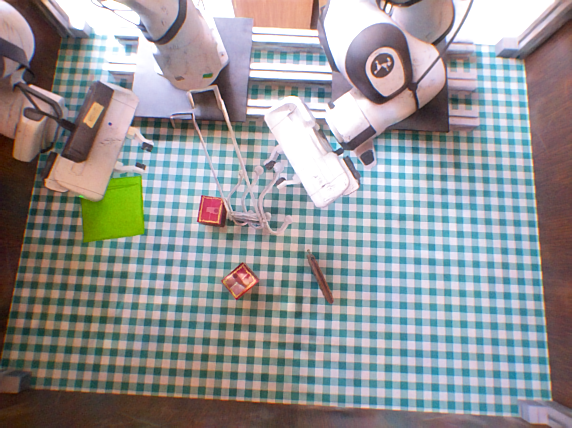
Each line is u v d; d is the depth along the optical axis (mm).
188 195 834
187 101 828
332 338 773
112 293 792
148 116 821
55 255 808
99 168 535
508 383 756
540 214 811
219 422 642
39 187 838
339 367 762
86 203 828
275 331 776
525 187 835
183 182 840
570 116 739
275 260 805
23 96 476
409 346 770
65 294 792
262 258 806
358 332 776
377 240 813
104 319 782
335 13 494
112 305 787
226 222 821
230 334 775
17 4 762
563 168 751
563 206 745
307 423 657
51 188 510
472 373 759
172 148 855
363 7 464
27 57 470
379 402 749
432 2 521
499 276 797
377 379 758
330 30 494
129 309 786
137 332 777
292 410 714
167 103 827
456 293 790
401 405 748
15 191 783
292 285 795
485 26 1729
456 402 749
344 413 713
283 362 764
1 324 763
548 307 772
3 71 410
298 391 754
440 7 548
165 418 646
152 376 760
